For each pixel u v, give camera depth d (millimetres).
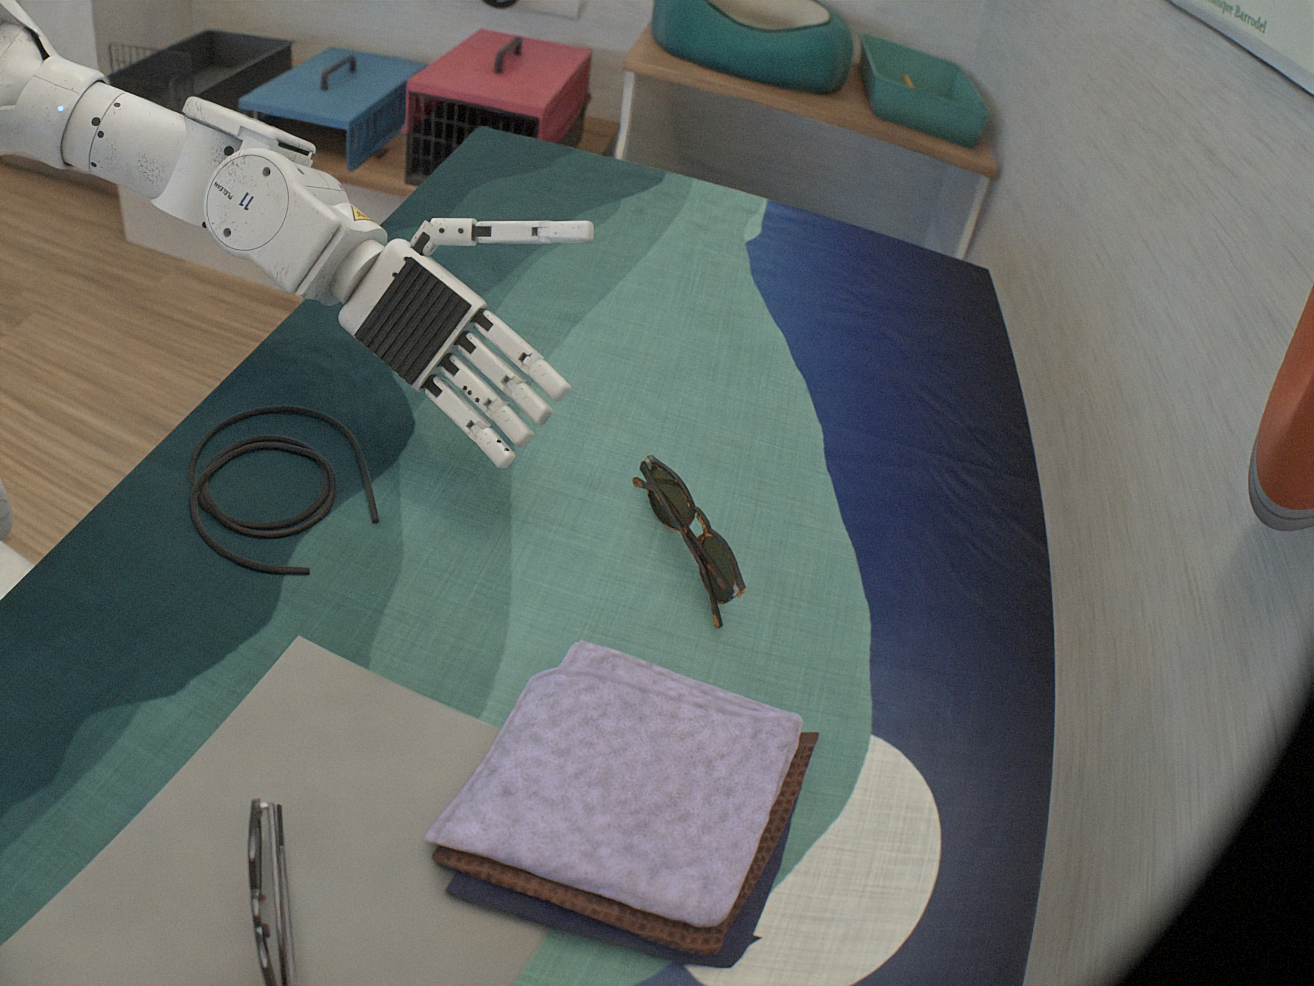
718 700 409
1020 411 621
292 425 683
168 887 342
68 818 379
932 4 1551
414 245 603
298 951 309
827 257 886
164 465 642
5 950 287
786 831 320
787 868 313
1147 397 542
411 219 964
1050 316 911
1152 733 291
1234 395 351
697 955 266
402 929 321
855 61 1750
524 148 1126
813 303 807
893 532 530
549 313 807
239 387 723
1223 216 416
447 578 547
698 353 746
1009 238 1175
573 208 985
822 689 424
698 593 515
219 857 363
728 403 684
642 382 715
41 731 432
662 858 311
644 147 2196
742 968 259
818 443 629
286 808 394
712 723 386
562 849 322
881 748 368
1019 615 421
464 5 2261
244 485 626
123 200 2419
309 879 351
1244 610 235
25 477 1675
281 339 780
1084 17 842
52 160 683
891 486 573
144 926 317
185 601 531
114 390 1925
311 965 301
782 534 550
